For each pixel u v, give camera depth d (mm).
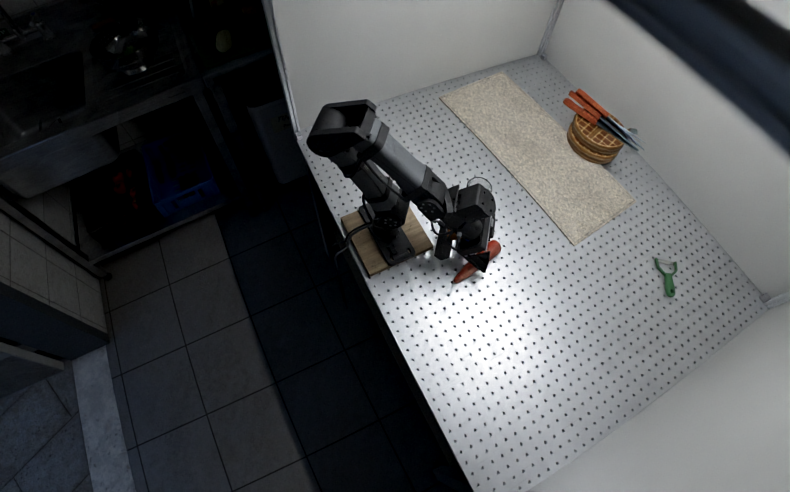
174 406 1600
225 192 1883
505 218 1088
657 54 1014
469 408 856
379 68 1173
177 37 1376
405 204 930
